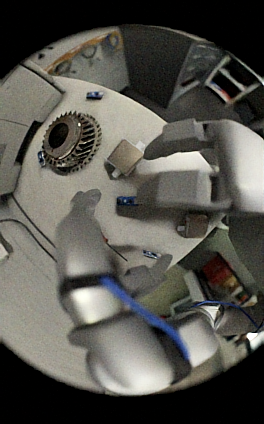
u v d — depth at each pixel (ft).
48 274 0.863
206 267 3.985
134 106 0.552
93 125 0.581
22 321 0.263
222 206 0.197
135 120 0.585
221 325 0.269
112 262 0.893
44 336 0.297
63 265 0.166
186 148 0.292
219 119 2.460
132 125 0.597
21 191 0.784
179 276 4.407
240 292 2.436
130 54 0.796
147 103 2.636
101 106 0.559
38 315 0.439
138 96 2.561
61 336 0.408
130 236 0.808
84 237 0.226
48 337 0.315
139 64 1.133
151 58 0.805
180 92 2.117
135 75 1.655
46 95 0.360
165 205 0.315
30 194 0.783
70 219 0.251
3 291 0.318
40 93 0.300
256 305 0.230
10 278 0.473
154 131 0.599
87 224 0.262
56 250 0.203
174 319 0.184
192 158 0.626
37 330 0.302
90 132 0.583
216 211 0.707
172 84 1.442
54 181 0.735
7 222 0.790
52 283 0.821
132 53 0.748
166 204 0.297
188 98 2.381
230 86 1.238
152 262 0.863
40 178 0.735
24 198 0.802
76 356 0.284
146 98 2.570
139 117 0.576
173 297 4.933
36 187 0.759
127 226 0.788
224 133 0.168
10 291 0.385
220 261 3.546
